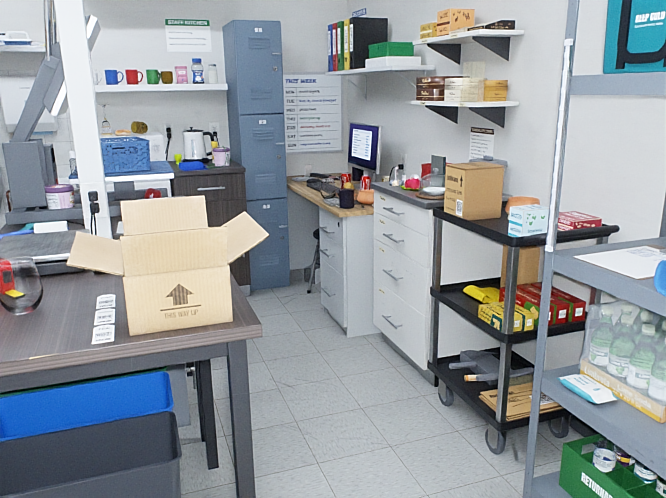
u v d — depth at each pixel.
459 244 2.573
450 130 3.051
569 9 1.522
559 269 1.667
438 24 2.727
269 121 3.792
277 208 3.964
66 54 1.726
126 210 1.373
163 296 1.159
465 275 2.627
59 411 1.657
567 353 2.374
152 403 1.743
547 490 1.878
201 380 2.059
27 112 2.148
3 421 1.606
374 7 3.778
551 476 1.945
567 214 2.114
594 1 2.049
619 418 1.562
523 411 2.169
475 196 2.234
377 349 3.140
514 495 2.003
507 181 2.633
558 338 2.417
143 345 1.135
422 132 3.342
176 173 3.536
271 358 3.054
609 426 1.547
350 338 3.284
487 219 2.267
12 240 1.686
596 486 1.735
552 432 2.342
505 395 2.069
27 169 2.178
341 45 3.693
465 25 2.662
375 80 3.883
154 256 1.112
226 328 1.189
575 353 2.330
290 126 4.293
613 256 1.635
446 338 2.683
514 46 2.488
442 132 3.130
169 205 1.405
